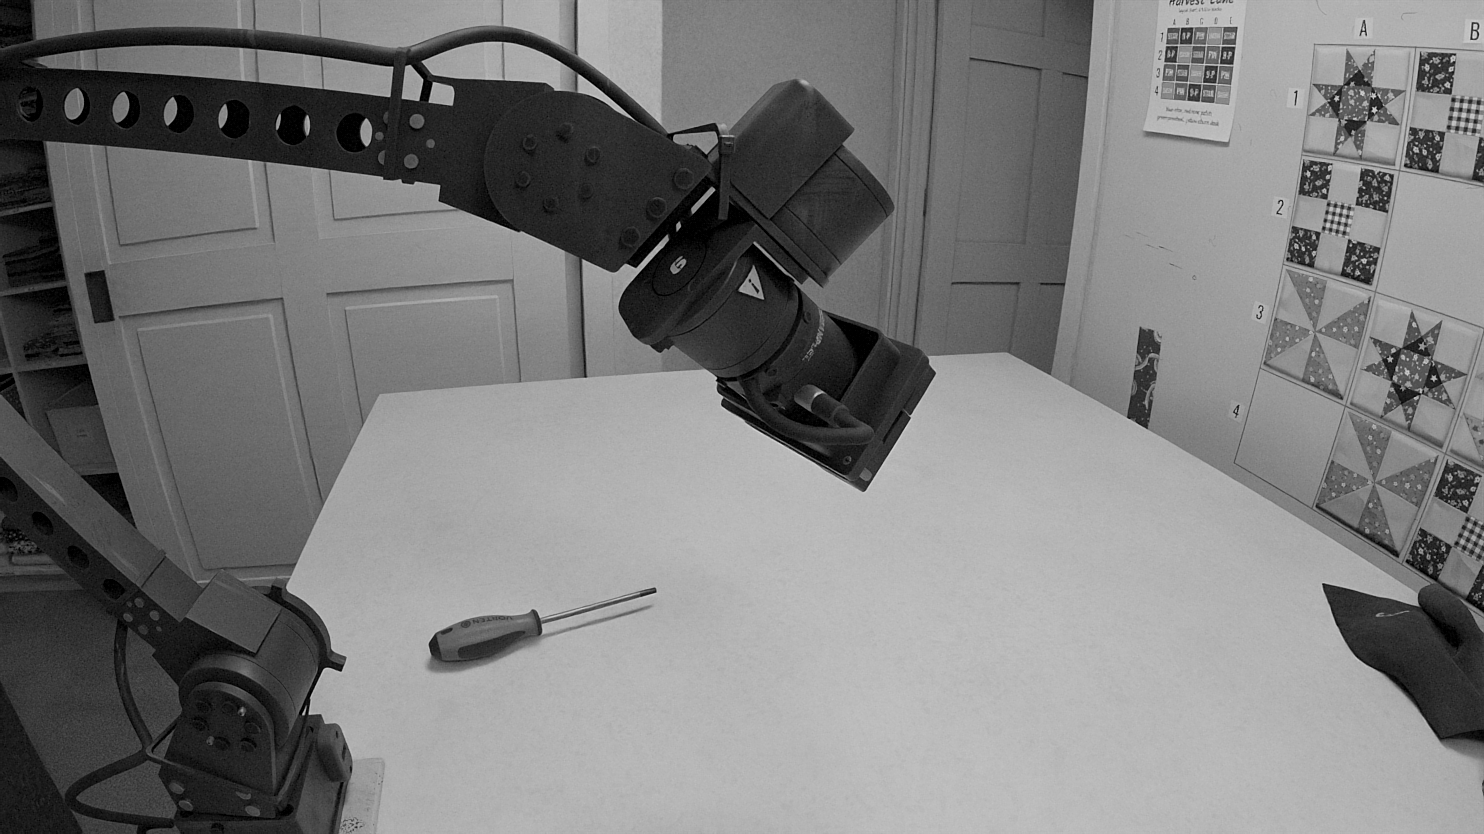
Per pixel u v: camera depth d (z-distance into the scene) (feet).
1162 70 3.798
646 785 1.661
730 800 1.624
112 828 3.734
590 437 3.586
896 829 1.536
